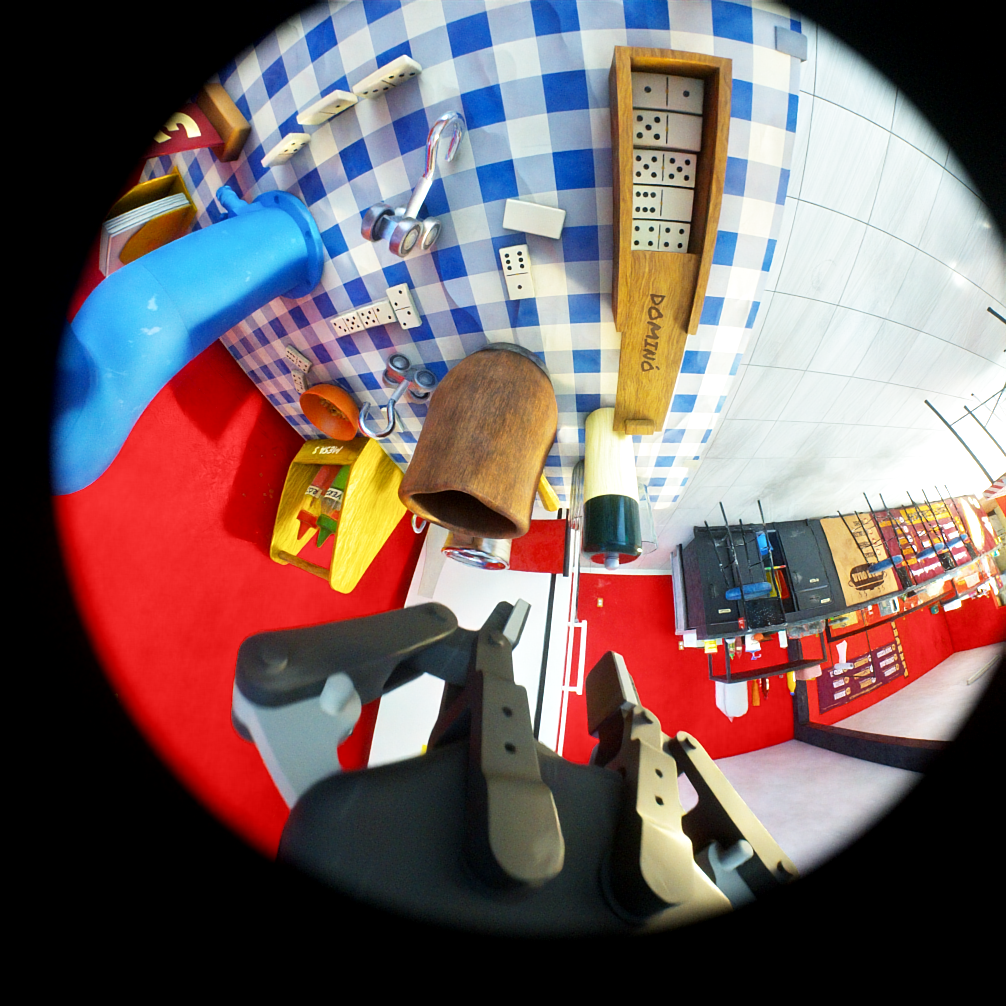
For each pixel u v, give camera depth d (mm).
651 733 54
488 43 65
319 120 85
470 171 143
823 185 386
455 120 97
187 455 226
